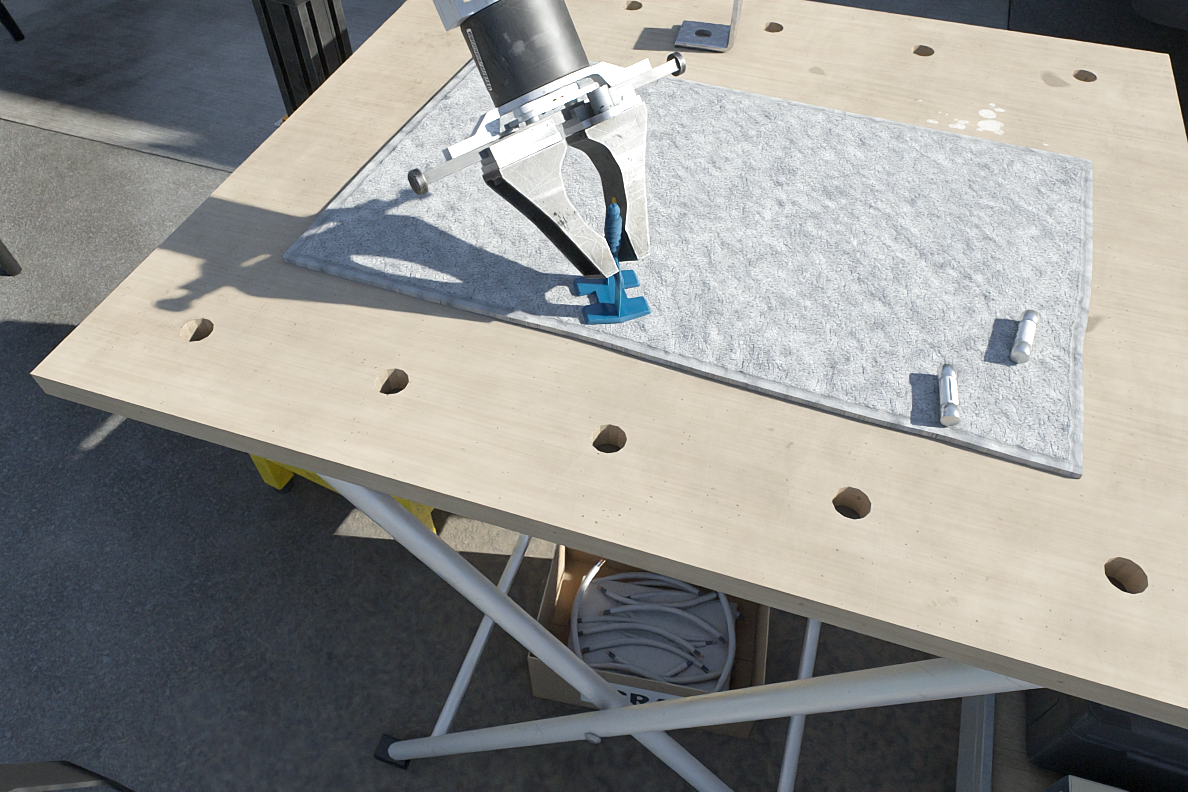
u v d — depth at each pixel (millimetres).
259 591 1265
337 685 1174
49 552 1307
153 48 2301
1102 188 594
